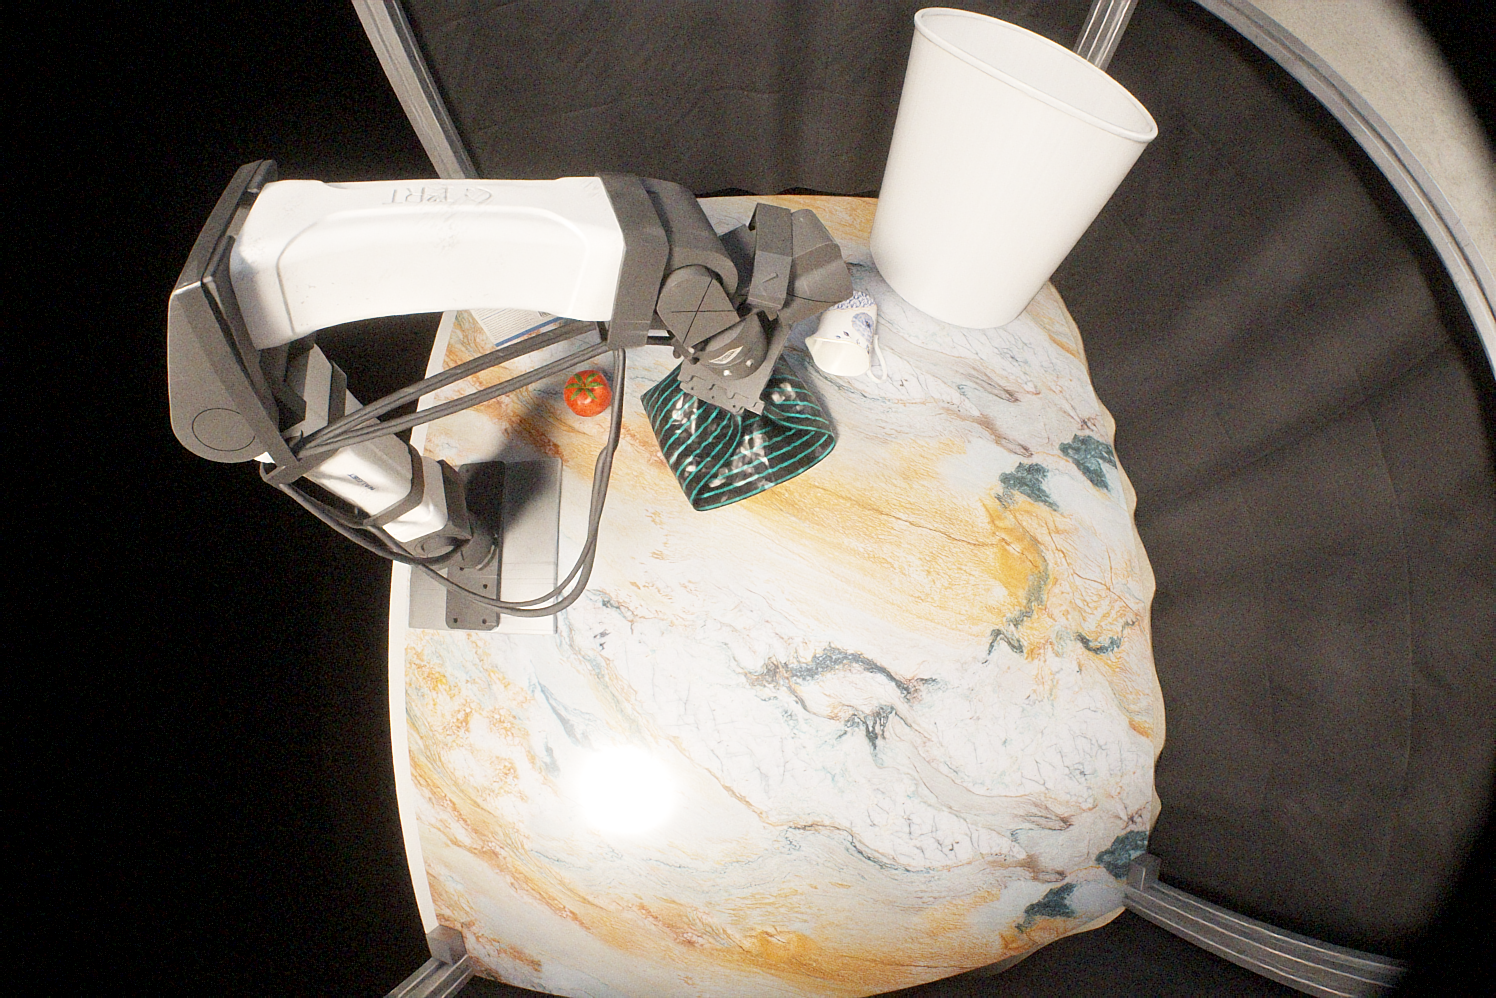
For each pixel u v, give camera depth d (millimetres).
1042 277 482
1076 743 425
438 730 435
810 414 503
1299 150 140
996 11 344
